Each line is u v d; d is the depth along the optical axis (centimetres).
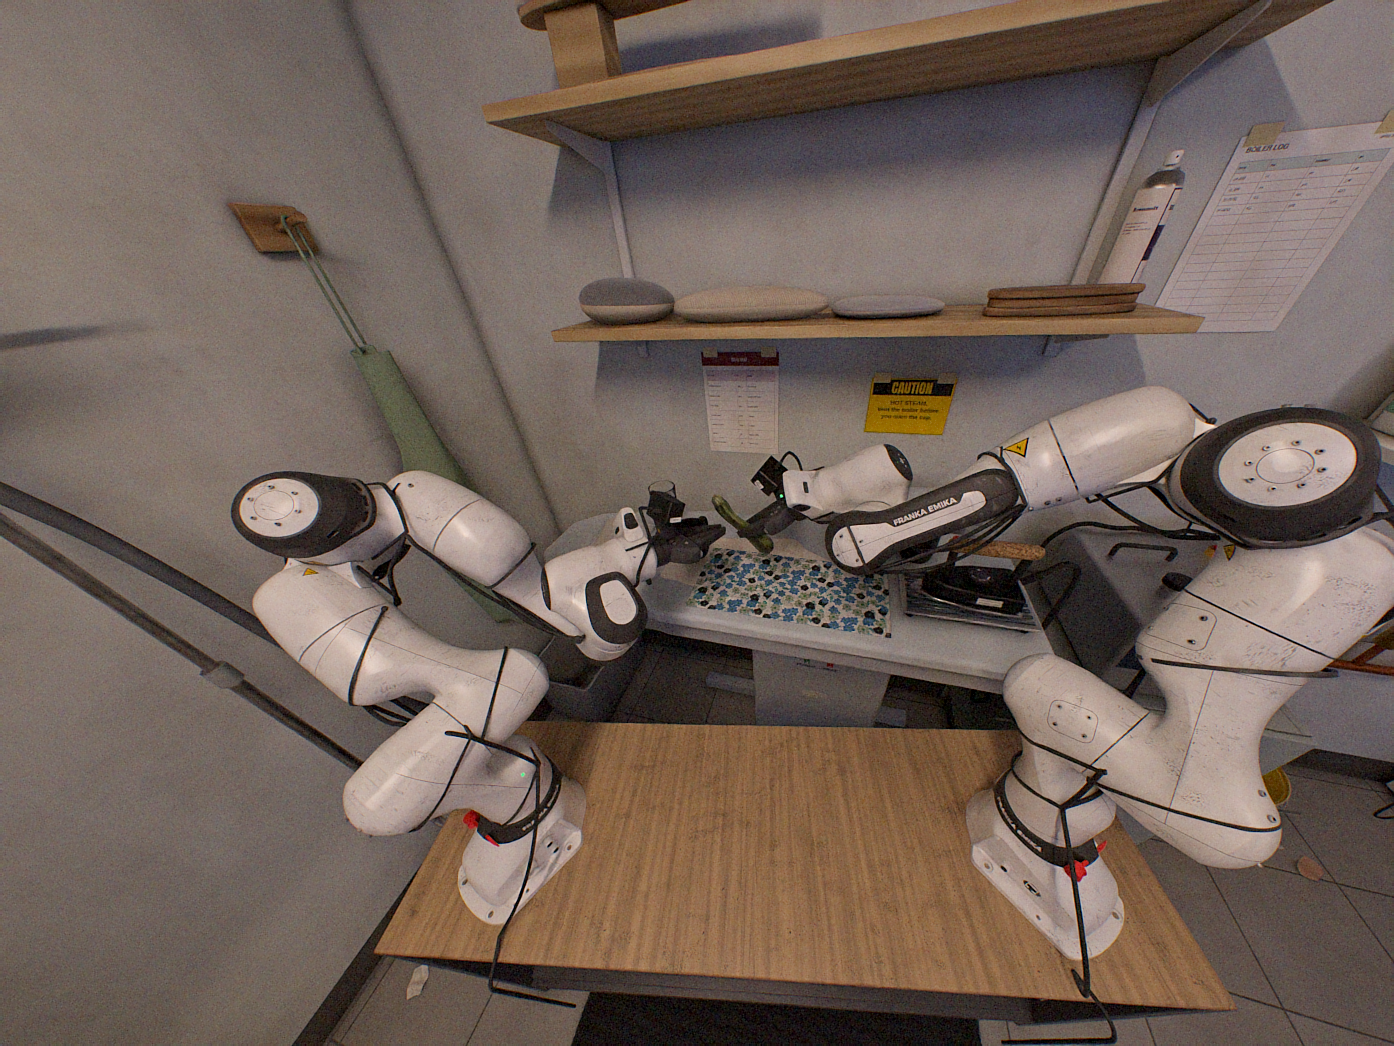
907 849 67.0
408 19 79.3
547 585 56.6
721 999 92.1
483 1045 97.0
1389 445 69.3
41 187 53.2
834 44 52.4
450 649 53.7
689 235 89.2
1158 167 66.3
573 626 65.9
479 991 104.3
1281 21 50.9
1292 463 31.1
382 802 43.3
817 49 53.1
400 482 52.4
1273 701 36.8
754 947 58.6
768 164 78.6
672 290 97.0
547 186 90.5
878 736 82.5
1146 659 42.9
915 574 88.8
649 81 59.1
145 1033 70.4
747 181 81.0
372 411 93.3
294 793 87.2
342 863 98.1
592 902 63.7
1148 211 63.7
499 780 55.3
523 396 127.1
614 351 110.2
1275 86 58.9
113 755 63.8
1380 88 56.9
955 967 55.9
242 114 69.2
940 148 71.4
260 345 74.5
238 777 78.3
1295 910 108.0
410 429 94.7
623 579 60.1
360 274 88.1
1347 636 33.9
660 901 63.3
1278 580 35.5
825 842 68.4
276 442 78.1
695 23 69.8
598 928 61.2
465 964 74.9
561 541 112.5
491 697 52.3
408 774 44.9
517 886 64.3
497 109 65.7
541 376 121.0
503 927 59.6
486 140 88.2
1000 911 60.2
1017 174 70.9
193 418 67.8
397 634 50.3
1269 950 102.4
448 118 87.5
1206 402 83.5
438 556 53.9
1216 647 38.0
